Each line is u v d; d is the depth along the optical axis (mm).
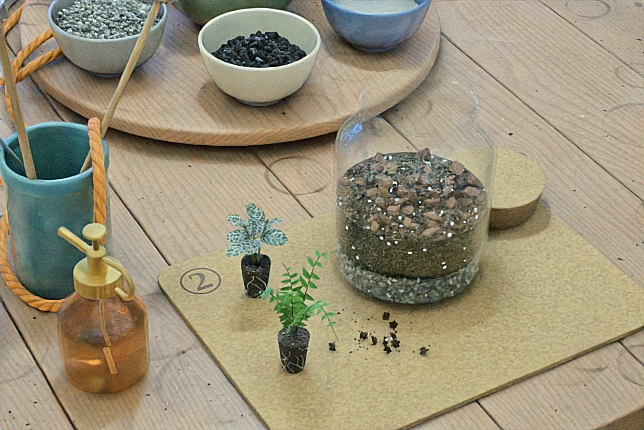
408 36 1446
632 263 1256
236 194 1323
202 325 1167
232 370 1125
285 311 1093
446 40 1560
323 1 1436
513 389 1125
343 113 1376
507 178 1292
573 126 1430
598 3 1638
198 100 1387
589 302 1203
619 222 1304
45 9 1522
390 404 1099
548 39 1568
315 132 1368
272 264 1232
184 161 1363
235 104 1383
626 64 1533
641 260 1260
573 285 1220
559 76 1506
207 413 1095
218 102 1385
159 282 1209
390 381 1120
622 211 1317
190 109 1374
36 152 1190
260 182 1339
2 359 1137
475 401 1114
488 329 1172
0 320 1174
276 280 1215
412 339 1160
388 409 1095
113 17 1396
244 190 1328
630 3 1640
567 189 1343
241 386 1111
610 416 1104
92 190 1143
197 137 1350
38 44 1442
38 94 1451
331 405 1097
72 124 1183
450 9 1616
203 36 1370
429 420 1095
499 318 1183
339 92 1405
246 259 1186
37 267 1174
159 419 1089
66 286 1184
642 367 1149
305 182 1341
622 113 1452
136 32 1384
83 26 1380
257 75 1322
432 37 1497
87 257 1058
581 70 1517
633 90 1488
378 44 1438
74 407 1097
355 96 1400
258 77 1324
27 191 1124
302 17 1523
